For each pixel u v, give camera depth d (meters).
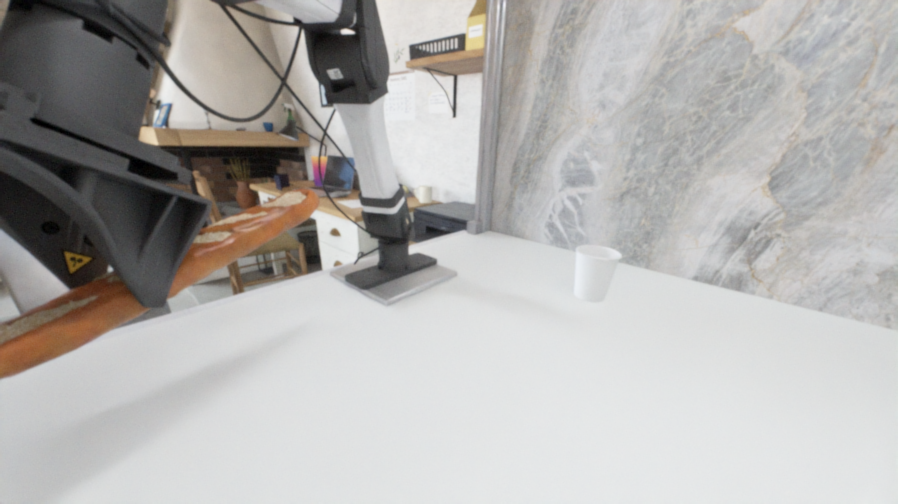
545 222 0.910
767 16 0.545
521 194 0.936
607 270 0.566
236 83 2.504
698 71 0.619
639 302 0.605
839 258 0.563
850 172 0.531
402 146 2.064
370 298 0.579
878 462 0.308
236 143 2.407
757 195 0.611
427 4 1.666
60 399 0.341
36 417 0.320
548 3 0.759
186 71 2.284
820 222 0.567
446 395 0.367
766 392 0.392
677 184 0.687
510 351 0.449
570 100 0.783
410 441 0.310
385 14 1.869
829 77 0.519
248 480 0.270
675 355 0.454
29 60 0.160
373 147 0.491
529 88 0.840
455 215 1.462
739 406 0.368
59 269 0.206
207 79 2.369
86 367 0.388
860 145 0.517
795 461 0.306
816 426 0.346
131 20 0.184
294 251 2.931
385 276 0.623
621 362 0.435
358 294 0.592
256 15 0.326
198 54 2.349
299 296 0.576
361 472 0.280
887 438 0.334
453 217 1.428
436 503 0.258
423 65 1.458
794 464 0.303
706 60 0.608
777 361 0.450
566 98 0.787
